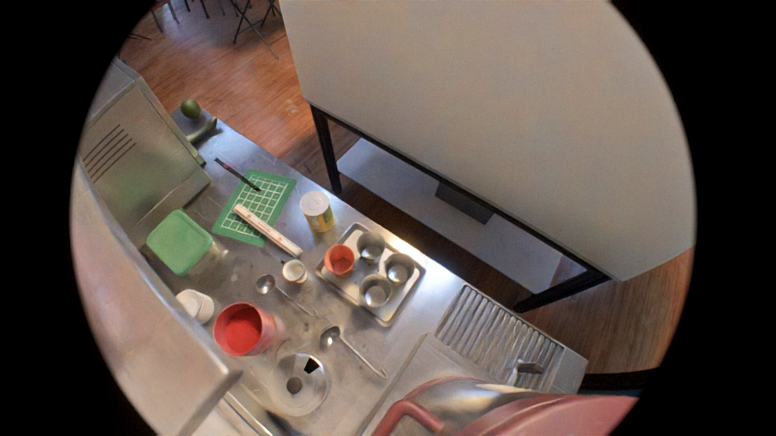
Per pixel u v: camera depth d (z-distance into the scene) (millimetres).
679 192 492
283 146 2033
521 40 507
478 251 1411
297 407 494
